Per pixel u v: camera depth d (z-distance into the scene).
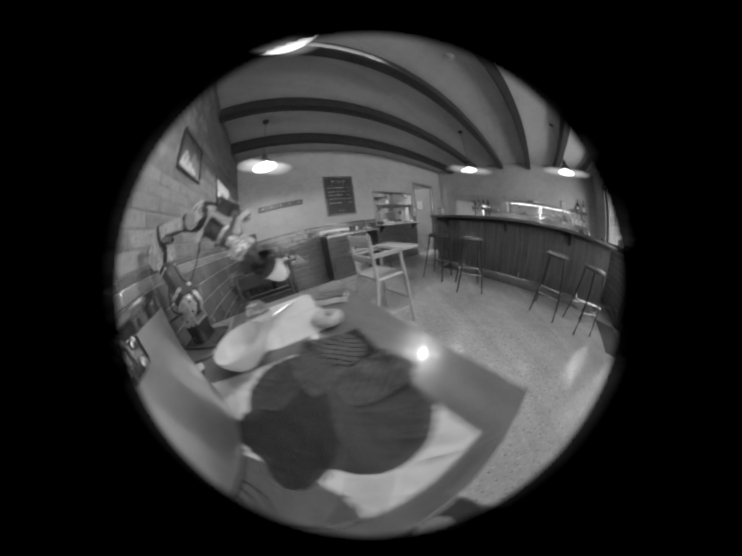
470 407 0.150
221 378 0.209
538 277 1.376
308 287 2.827
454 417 0.144
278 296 0.895
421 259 3.732
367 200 2.993
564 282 0.968
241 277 0.792
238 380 0.217
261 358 0.274
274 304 0.573
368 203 3.027
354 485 0.071
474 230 2.151
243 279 0.760
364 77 0.510
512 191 2.329
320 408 0.188
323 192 2.461
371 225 3.221
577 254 0.685
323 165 2.267
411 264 3.419
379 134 1.820
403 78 0.461
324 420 0.167
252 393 0.196
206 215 0.226
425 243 4.936
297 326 0.415
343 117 1.239
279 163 1.829
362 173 2.732
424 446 0.115
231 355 0.264
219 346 0.246
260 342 0.262
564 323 0.756
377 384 0.222
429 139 1.743
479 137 1.286
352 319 0.426
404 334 0.342
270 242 2.220
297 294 0.644
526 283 1.590
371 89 0.714
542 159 1.002
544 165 1.150
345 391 0.217
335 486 0.068
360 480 0.078
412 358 0.272
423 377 0.227
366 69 0.390
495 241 1.889
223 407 0.111
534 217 1.112
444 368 0.234
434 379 0.218
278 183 1.966
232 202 0.267
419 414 0.164
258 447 0.098
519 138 0.873
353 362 0.277
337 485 0.069
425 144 2.140
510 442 0.266
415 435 0.134
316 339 0.334
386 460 0.105
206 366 0.229
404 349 0.298
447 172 3.502
